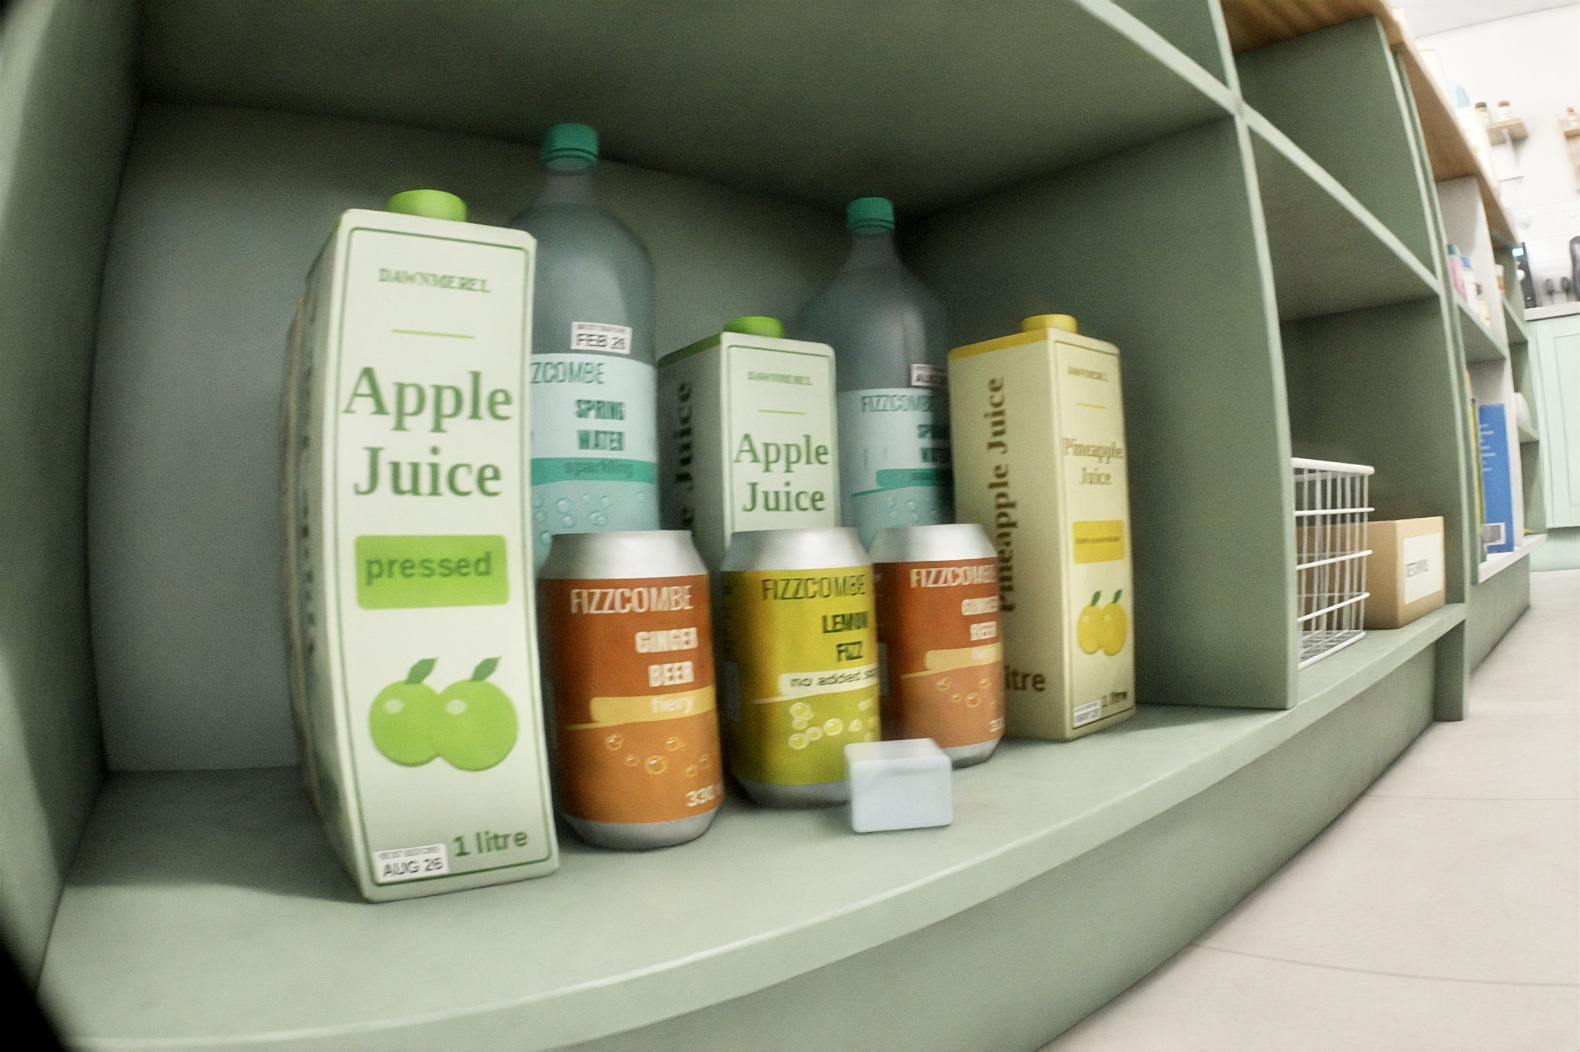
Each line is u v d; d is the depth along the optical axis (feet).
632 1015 0.658
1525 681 3.283
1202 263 1.721
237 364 1.251
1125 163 1.850
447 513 0.858
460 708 0.845
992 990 1.152
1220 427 1.697
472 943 0.689
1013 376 1.613
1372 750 2.355
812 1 1.260
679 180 1.914
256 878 0.740
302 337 0.926
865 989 0.998
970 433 1.682
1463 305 3.374
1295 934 1.484
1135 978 1.407
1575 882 1.314
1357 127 3.191
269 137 1.282
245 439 1.258
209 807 0.946
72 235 0.757
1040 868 1.033
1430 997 1.100
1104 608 1.615
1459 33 10.190
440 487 0.854
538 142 1.653
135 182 1.091
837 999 0.968
